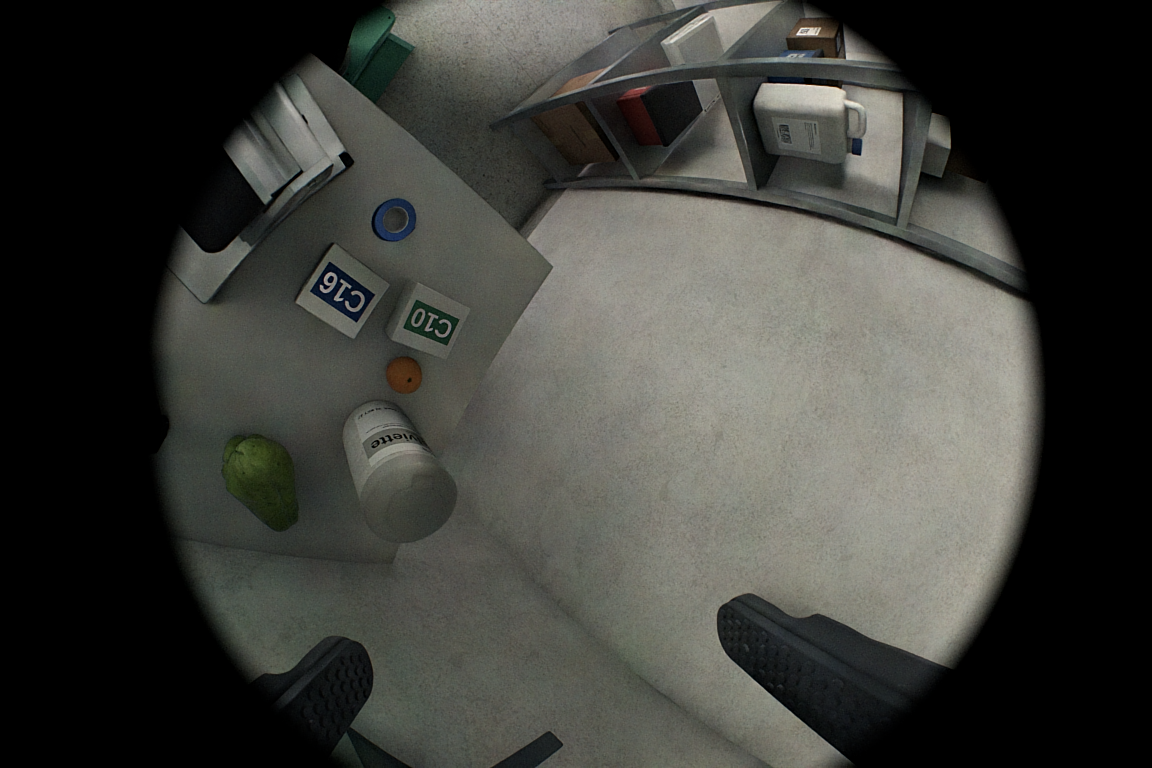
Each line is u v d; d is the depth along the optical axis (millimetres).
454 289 418
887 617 366
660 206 972
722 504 620
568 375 923
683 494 668
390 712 234
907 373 485
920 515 398
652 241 936
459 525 817
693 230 874
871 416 511
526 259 480
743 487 610
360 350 352
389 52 510
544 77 994
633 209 1028
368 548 458
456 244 389
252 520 282
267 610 235
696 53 761
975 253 375
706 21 691
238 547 267
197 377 192
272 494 242
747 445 633
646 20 865
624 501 728
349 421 359
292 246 235
